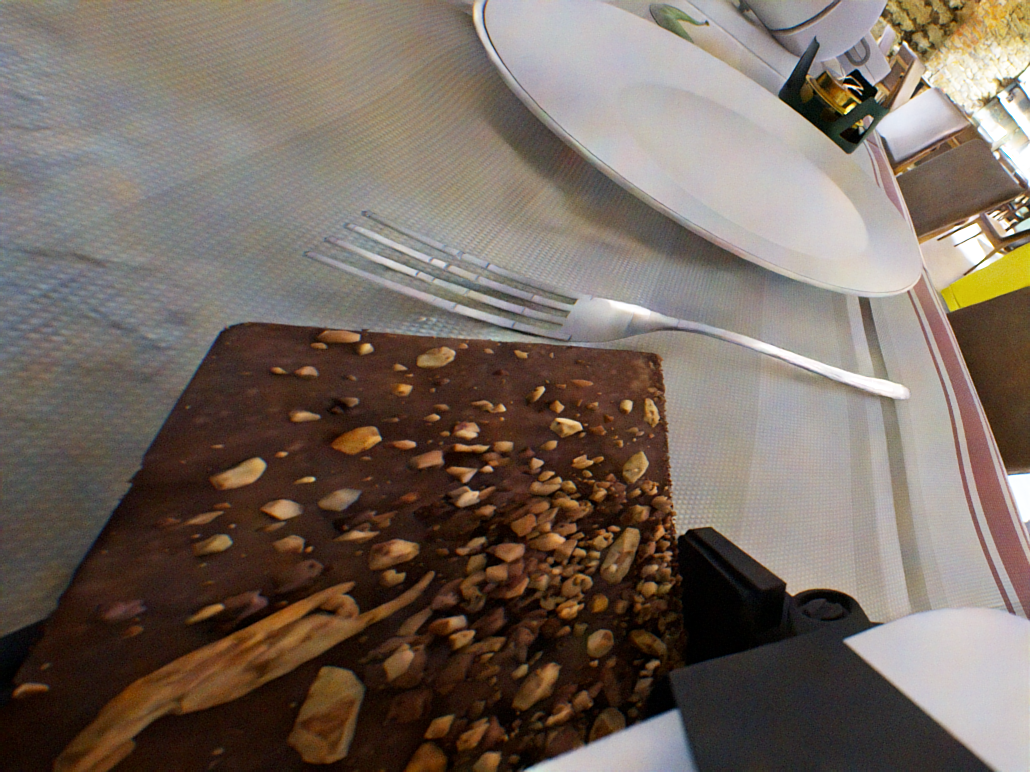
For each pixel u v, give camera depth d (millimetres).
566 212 128
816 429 145
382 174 98
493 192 116
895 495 152
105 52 78
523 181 125
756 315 160
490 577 50
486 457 58
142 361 60
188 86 83
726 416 123
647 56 205
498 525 54
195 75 85
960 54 5090
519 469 61
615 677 53
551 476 63
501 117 134
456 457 57
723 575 64
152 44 84
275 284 75
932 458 182
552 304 106
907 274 252
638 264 135
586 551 60
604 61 178
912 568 136
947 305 2401
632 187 126
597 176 147
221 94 86
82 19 79
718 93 244
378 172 98
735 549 74
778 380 147
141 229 68
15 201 61
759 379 141
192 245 71
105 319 60
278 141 88
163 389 60
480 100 132
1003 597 152
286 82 96
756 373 142
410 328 84
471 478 57
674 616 61
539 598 54
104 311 61
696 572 72
